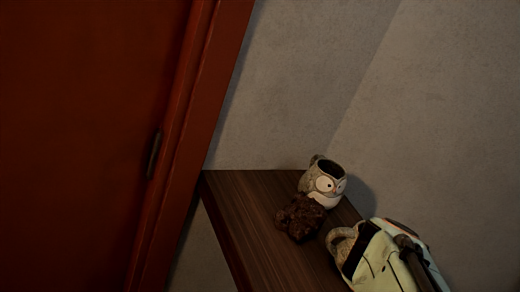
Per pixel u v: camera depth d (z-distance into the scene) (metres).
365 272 0.293
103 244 0.939
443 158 1.115
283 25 0.769
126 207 0.922
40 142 0.669
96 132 0.741
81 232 0.863
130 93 0.745
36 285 0.851
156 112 0.818
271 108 0.876
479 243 1.365
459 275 1.450
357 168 1.081
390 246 0.278
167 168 0.856
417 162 1.107
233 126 0.863
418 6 0.860
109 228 0.922
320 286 0.732
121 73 0.706
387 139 1.044
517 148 1.147
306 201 0.819
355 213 0.950
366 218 1.195
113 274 1.037
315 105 0.923
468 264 1.422
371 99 0.968
